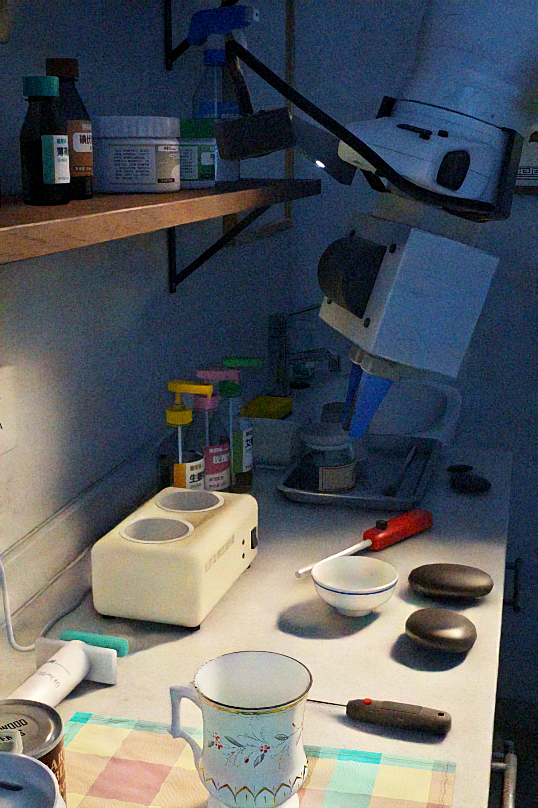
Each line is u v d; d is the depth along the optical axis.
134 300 1.394
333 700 0.911
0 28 0.466
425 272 0.618
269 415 1.827
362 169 0.670
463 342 0.634
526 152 2.111
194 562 1.013
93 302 1.262
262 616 1.073
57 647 0.942
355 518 1.355
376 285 0.642
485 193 0.636
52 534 1.151
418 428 2.187
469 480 1.442
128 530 1.085
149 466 1.441
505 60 0.616
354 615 1.073
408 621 1.013
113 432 1.351
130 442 1.412
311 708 0.898
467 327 0.632
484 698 0.915
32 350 1.113
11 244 0.632
